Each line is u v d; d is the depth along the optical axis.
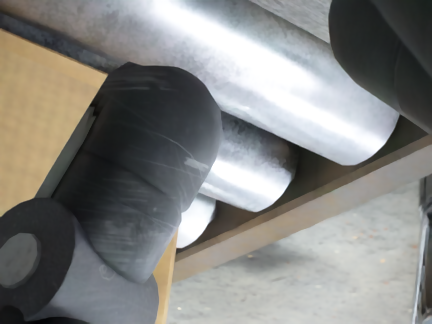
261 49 0.316
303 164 0.427
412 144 0.362
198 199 0.451
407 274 2.149
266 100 0.327
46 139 0.290
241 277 2.282
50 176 0.096
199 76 0.315
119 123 0.094
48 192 0.095
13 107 0.286
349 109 0.338
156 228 0.094
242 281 2.309
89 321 0.089
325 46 0.333
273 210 0.436
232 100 0.327
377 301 2.356
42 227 0.091
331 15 0.089
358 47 0.085
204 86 0.100
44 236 0.090
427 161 0.368
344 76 0.335
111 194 0.091
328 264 2.136
